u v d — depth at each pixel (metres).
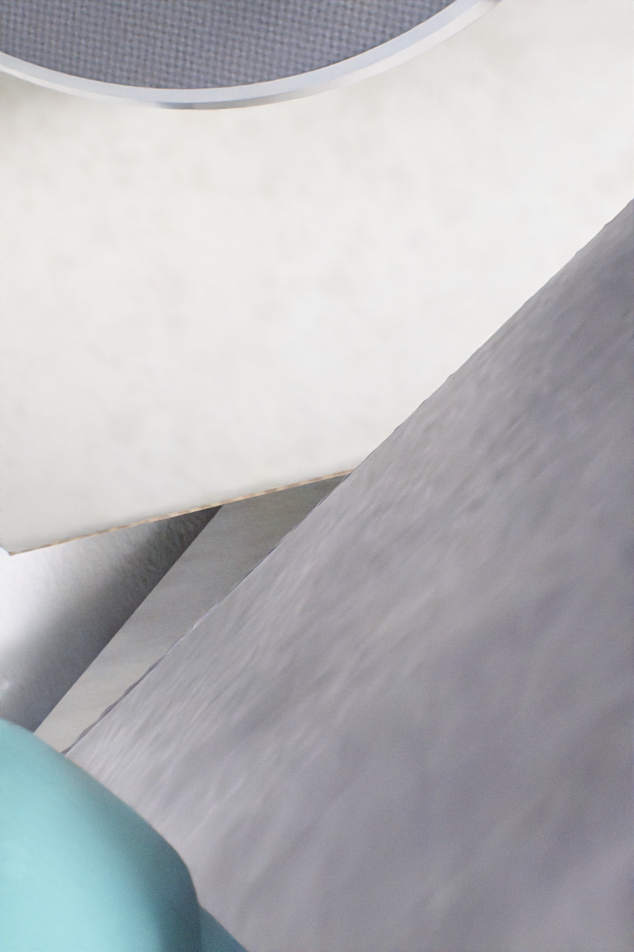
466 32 0.204
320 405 0.233
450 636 0.071
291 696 0.086
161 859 0.050
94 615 0.306
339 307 0.226
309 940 0.057
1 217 0.237
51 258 0.237
